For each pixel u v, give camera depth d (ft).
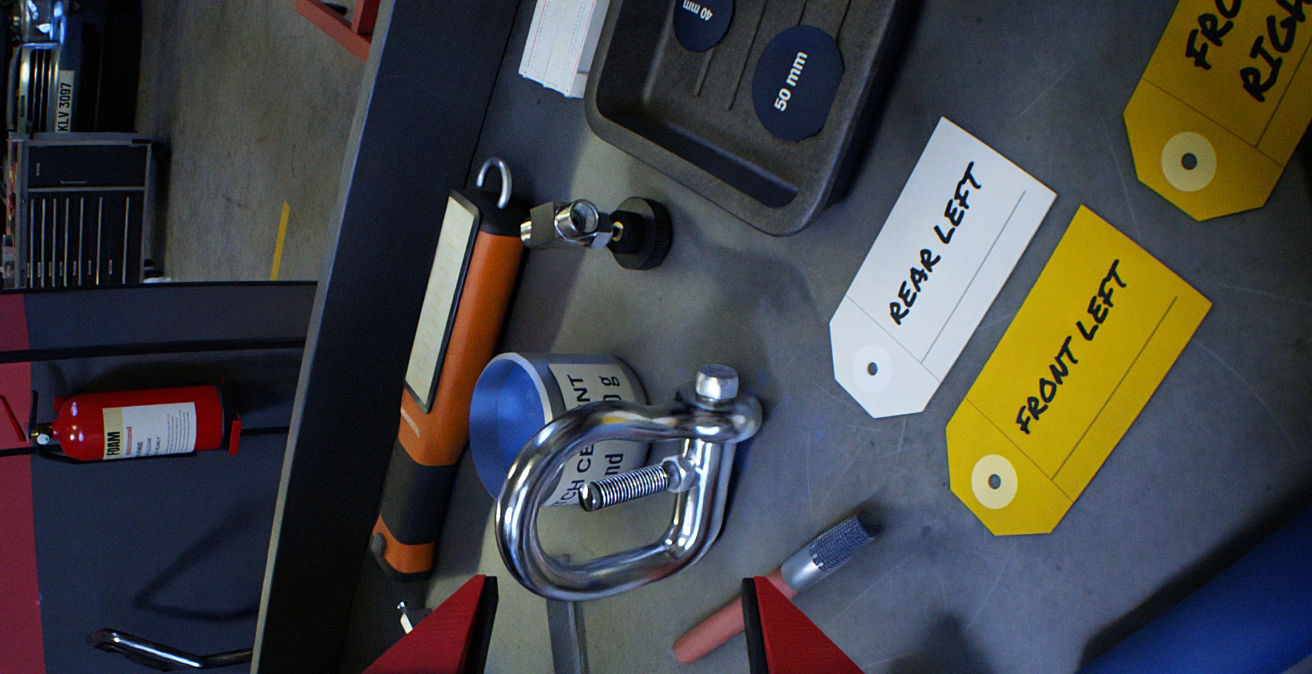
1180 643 0.688
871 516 1.100
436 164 1.793
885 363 1.062
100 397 6.048
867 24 0.882
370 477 2.351
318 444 2.197
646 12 1.243
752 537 1.308
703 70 1.221
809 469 1.199
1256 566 0.625
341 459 2.264
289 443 2.202
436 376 1.813
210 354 6.597
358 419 2.197
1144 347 0.767
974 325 0.943
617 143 1.291
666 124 1.309
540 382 1.378
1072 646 0.888
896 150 0.990
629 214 1.344
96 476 7.185
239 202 12.693
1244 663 0.635
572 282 1.596
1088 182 0.786
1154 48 0.679
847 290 1.097
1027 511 0.919
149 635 8.751
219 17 13.042
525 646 1.885
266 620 2.561
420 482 1.990
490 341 1.782
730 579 1.358
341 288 1.914
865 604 1.143
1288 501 0.657
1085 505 0.858
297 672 2.788
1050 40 0.779
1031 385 0.892
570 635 1.717
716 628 1.332
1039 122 0.818
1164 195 0.712
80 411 5.929
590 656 1.693
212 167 13.844
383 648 2.518
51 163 15.171
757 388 1.260
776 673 0.442
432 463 1.960
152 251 18.432
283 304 7.245
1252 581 0.625
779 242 1.181
